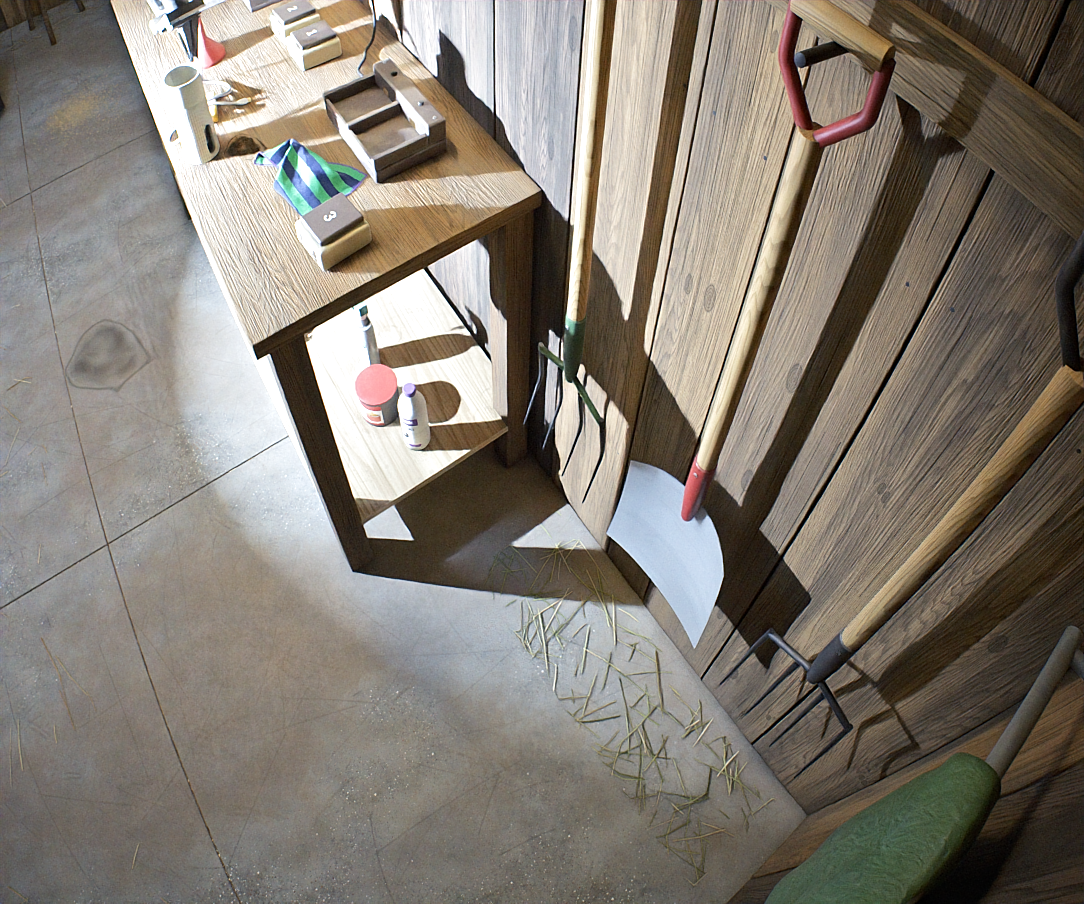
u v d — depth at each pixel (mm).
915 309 797
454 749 1600
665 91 1032
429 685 1691
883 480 942
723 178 1002
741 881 1427
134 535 1856
